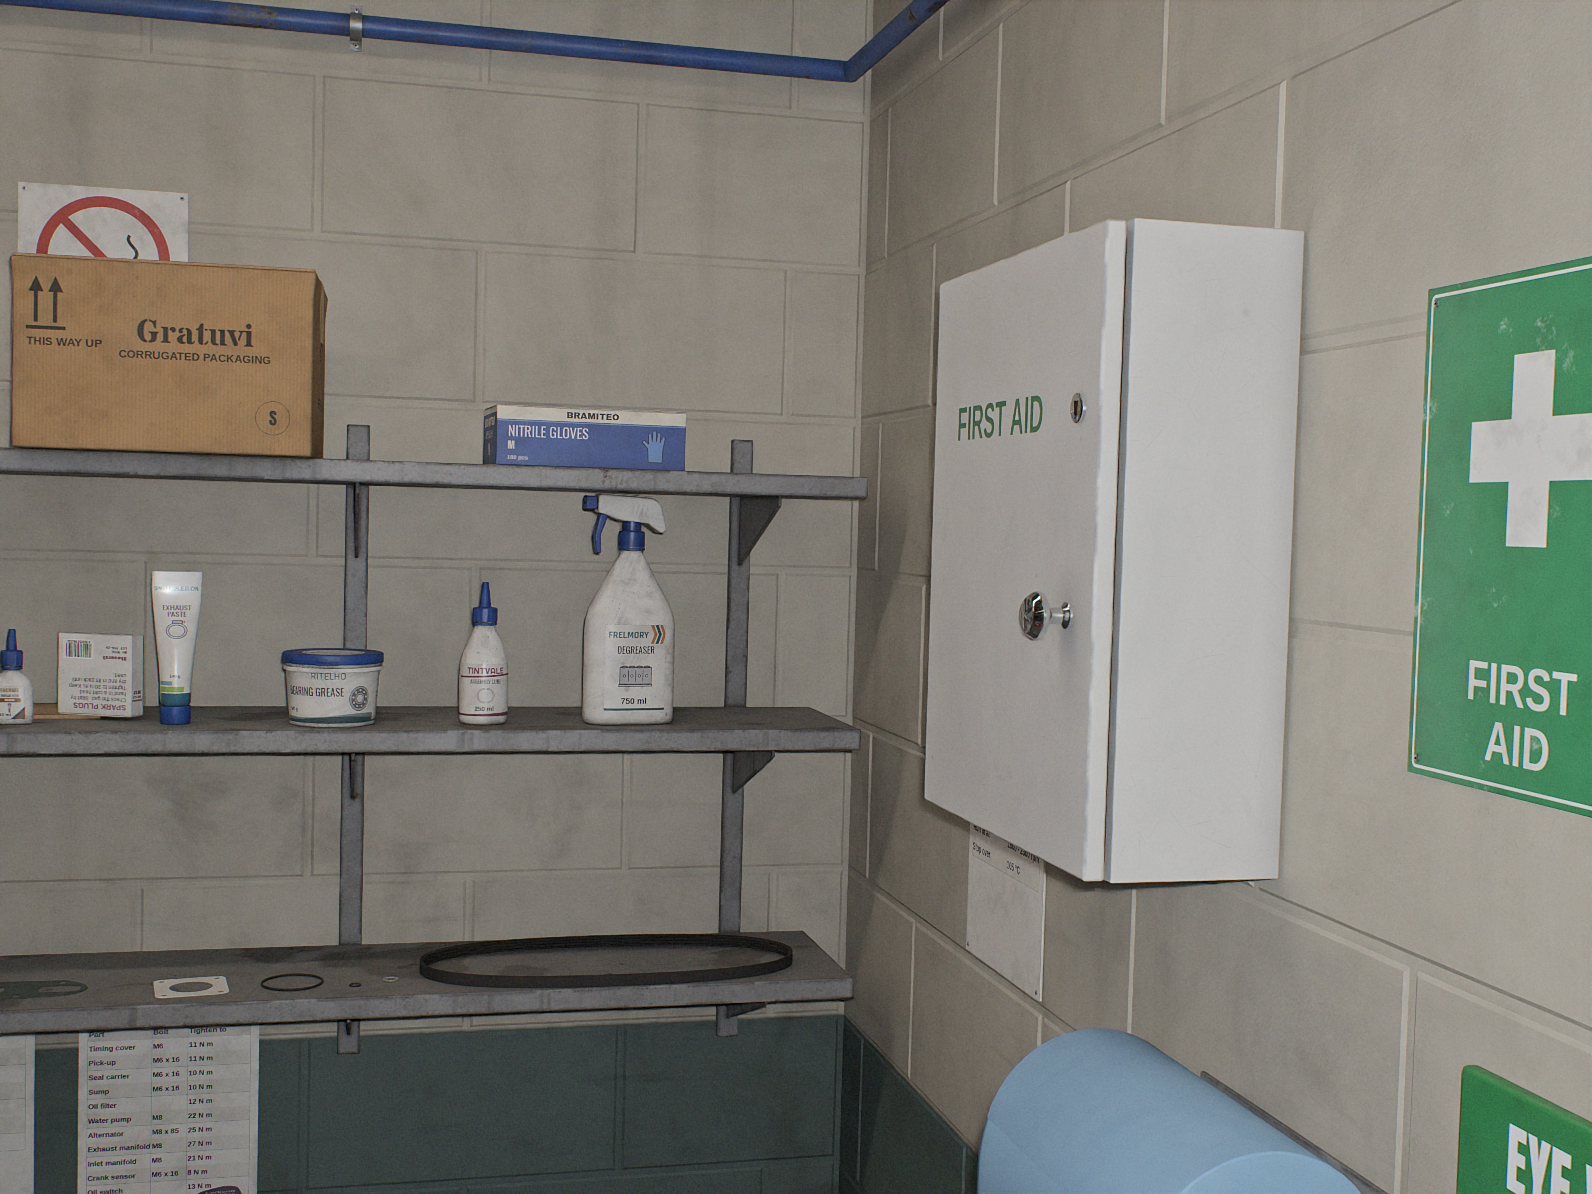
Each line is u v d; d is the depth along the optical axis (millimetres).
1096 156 1599
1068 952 1629
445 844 2236
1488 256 1036
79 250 2090
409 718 2074
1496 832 1020
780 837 2345
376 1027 2226
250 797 2175
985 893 1832
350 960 2122
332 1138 2221
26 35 2068
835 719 2189
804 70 2251
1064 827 1252
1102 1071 1214
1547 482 974
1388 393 1134
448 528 2217
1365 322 1162
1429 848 1083
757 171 2291
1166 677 1225
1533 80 998
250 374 1859
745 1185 2358
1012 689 1356
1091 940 1579
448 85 2192
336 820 2201
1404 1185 1108
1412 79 1114
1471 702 1037
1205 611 1230
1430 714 1076
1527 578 989
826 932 2367
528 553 2243
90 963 2075
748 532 2242
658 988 2047
